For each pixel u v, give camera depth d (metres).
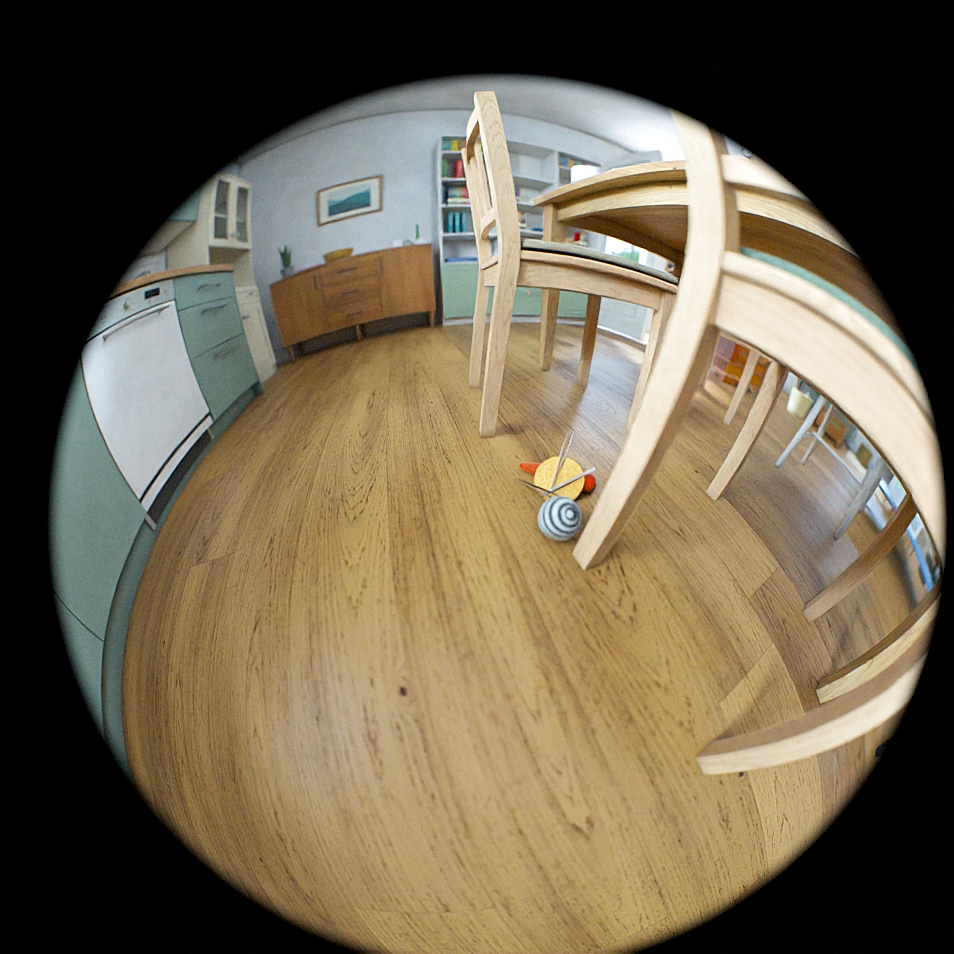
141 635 0.203
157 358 0.265
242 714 0.208
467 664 0.304
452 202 1.120
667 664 0.290
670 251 0.624
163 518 0.442
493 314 0.421
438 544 0.425
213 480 0.572
